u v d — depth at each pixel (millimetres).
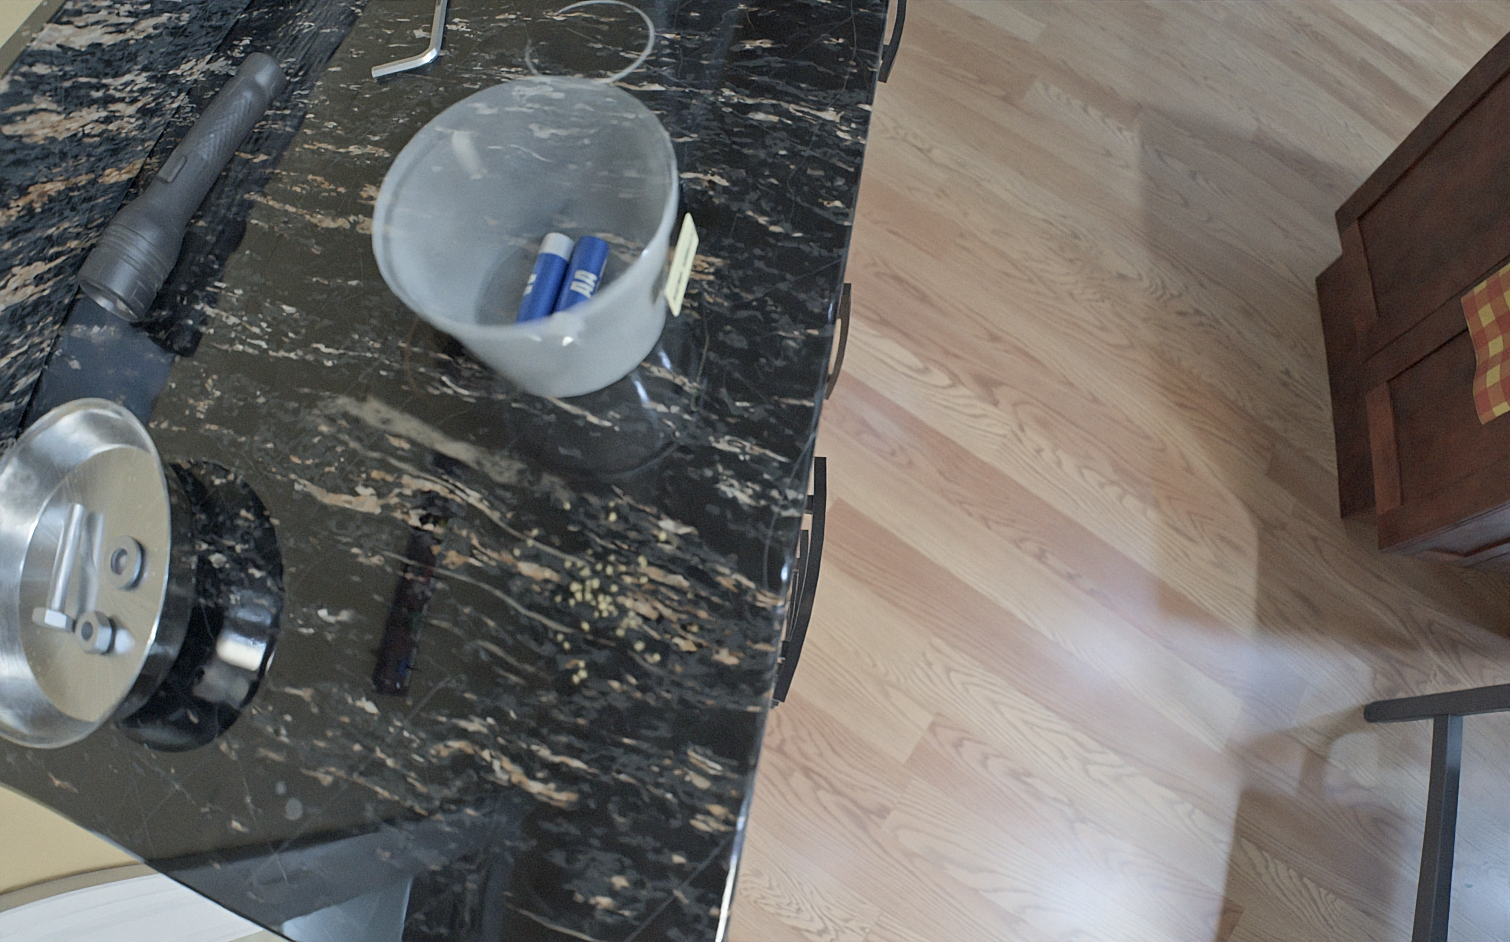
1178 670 1151
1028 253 1408
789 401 302
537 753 256
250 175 343
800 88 358
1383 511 1103
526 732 258
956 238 1415
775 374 306
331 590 273
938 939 1016
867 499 1242
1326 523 1236
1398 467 1083
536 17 377
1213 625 1176
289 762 250
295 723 255
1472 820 1041
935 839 1067
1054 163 1486
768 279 321
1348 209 1284
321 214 333
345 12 385
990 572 1204
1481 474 877
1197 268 1410
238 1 383
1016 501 1244
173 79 351
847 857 1058
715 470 292
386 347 308
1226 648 1162
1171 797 1083
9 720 213
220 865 234
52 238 294
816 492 398
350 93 360
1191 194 1474
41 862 327
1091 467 1266
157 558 263
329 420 297
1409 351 1078
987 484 1253
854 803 1085
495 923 235
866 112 354
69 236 305
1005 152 1492
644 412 300
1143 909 1025
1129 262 1408
